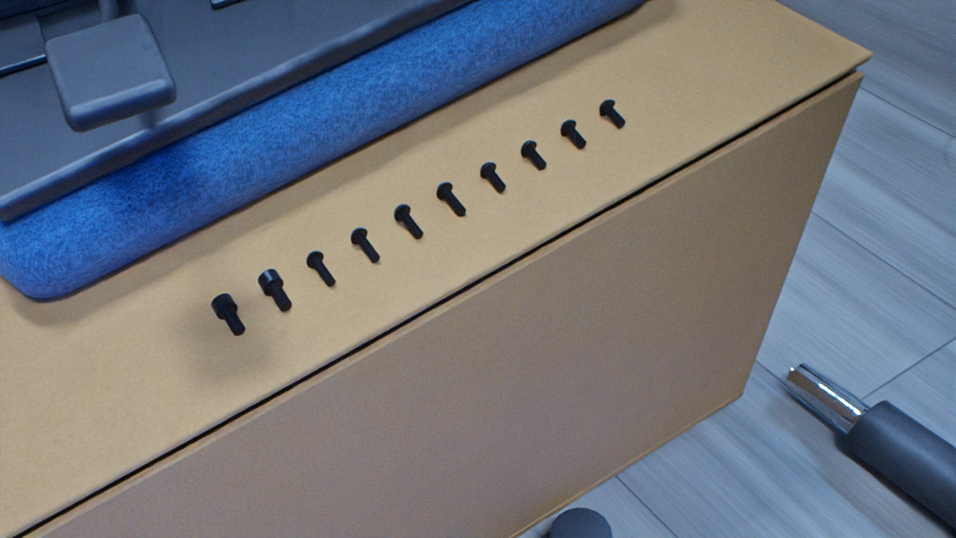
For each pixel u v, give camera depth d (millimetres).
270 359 486
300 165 539
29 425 479
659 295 627
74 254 496
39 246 485
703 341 716
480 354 558
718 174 562
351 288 507
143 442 465
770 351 868
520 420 645
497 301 529
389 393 535
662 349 687
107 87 389
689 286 641
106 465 460
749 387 849
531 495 745
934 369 837
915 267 902
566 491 778
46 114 499
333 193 550
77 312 520
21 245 483
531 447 684
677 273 620
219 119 498
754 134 555
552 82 582
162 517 501
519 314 551
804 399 816
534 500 755
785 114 561
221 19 529
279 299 498
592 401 685
